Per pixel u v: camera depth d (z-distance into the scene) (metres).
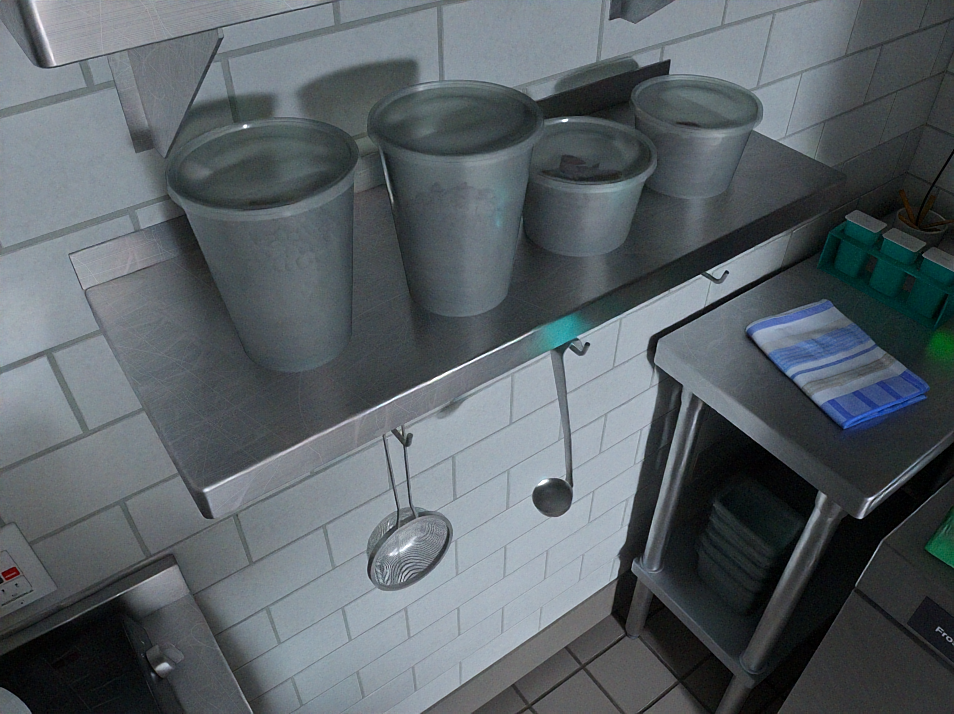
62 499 0.747
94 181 0.601
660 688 1.730
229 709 0.802
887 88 1.270
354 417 0.537
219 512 0.508
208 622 0.985
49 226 0.599
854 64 1.168
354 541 1.078
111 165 0.602
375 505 1.060
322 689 1.255
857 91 1.217
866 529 1.683
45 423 0.691
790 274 1.363
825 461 1.049
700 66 0.957
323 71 0.665
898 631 1.033
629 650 1.797
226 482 0.497
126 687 0.752
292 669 1.167
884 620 1.047
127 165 0.610
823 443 1.073
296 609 1.086
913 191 1.504
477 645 1.519
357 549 1.093
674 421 1.485
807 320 1.244
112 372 0.704
